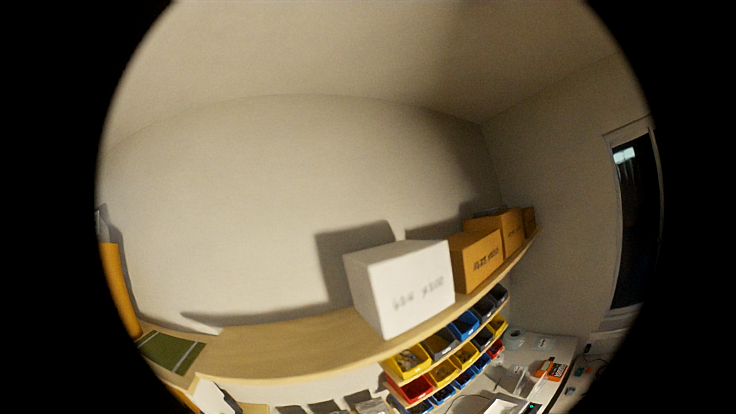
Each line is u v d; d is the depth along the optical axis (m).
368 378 0.422
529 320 0.706
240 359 0.169
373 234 0.557
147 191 0.211
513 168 0.873
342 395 0.359
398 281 0.313
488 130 0.986
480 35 0.341
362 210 0.557
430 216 0.671
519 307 0.805
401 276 0.318
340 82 0.537
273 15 0.204
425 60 0.480
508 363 0.510
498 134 0.925
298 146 0.505
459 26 0.320
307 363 0.208
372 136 0.629
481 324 0.481
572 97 0.413
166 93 0.184
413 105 0.767
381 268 0.305
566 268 0.547
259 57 0.315
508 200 0.930
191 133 0.332
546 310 0.609
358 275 0.358
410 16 0.297
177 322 0.179
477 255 0.424
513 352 0.576
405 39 0.384
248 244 0.389
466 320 0.525
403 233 0.604
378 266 0.303
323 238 0.488
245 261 0.374
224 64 0.268
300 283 0.430
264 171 0.446
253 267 0.381
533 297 0.723
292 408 0.253
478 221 0.625
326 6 0.233
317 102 0.560
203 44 0.157
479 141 0.979
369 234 0.551
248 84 0.393
